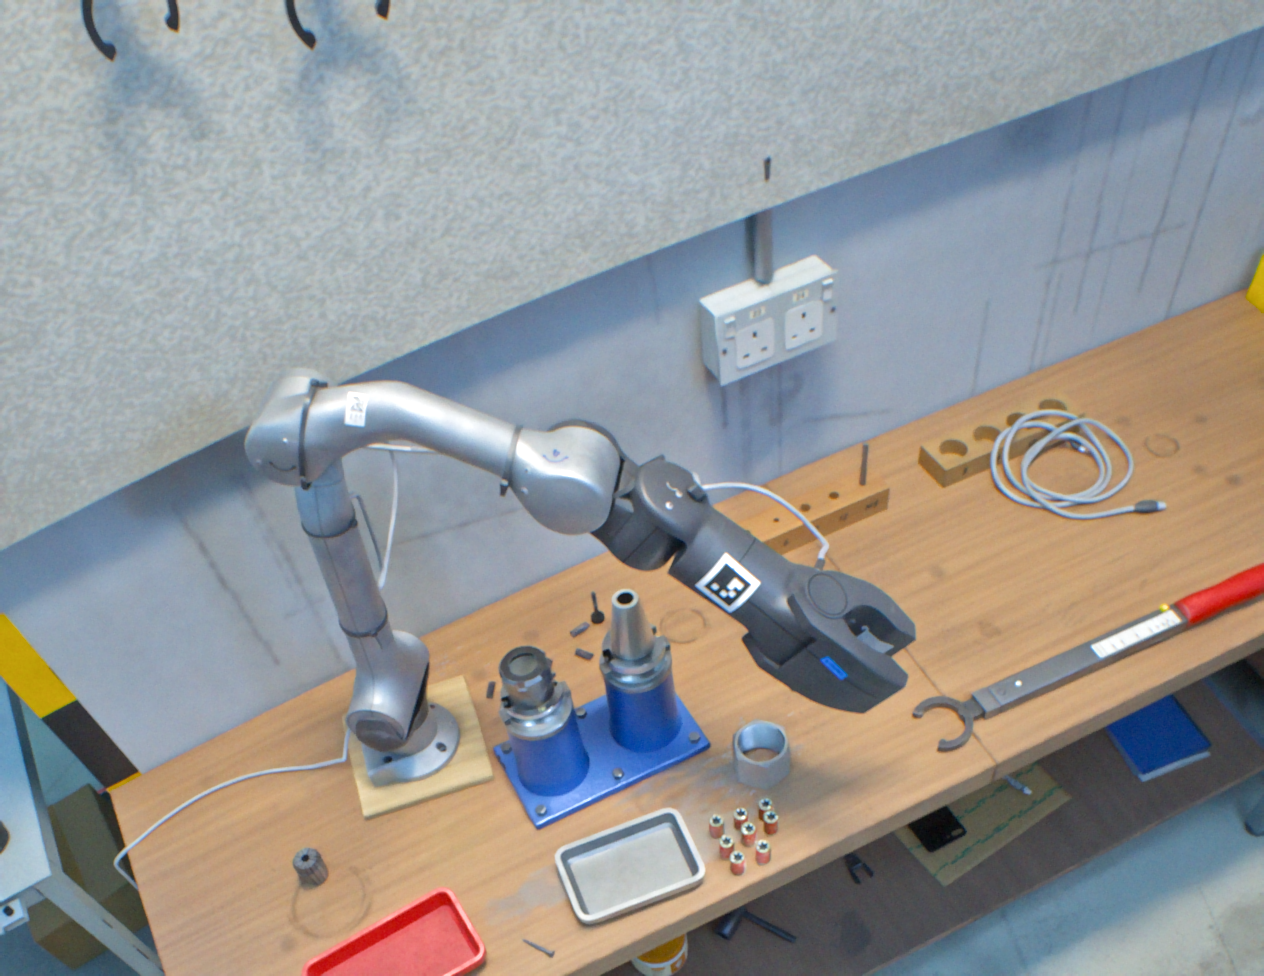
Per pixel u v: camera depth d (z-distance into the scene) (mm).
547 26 786
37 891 1388
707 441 1267
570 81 830
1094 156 1112
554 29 790
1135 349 1358
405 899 1197
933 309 1221
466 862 1203
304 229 852
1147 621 1158
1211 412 1295
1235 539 1211
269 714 1333
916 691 1196
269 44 724
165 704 1263
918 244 1132
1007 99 988
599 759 1213
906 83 937
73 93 699
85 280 812
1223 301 1372
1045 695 1168
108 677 1193
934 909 1851
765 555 869
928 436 1346
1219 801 2038
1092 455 1294
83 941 2096
